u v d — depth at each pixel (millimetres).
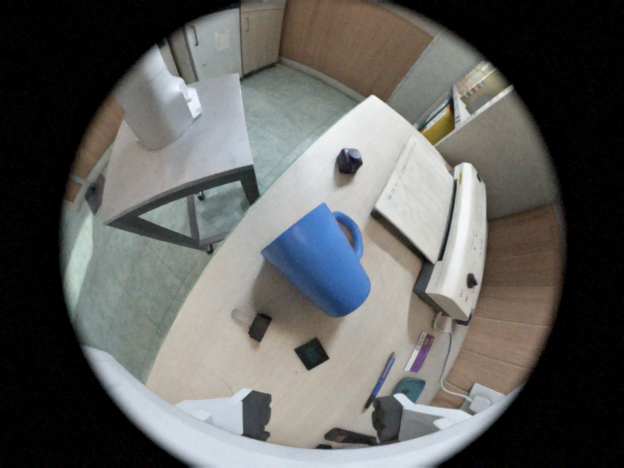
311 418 181
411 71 560
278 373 186
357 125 282
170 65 481
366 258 240
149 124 165
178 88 162
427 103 682
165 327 704
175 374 147
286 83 1175
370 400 200
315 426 179
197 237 665
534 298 154
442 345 260
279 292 205
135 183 202
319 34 773
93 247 582
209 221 873
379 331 229
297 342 200
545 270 146
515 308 194
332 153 255
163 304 726
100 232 620
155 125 176
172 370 147
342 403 196
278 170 1019
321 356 199
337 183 247
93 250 580
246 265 200
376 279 239
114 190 185
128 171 198
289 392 184
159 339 675
